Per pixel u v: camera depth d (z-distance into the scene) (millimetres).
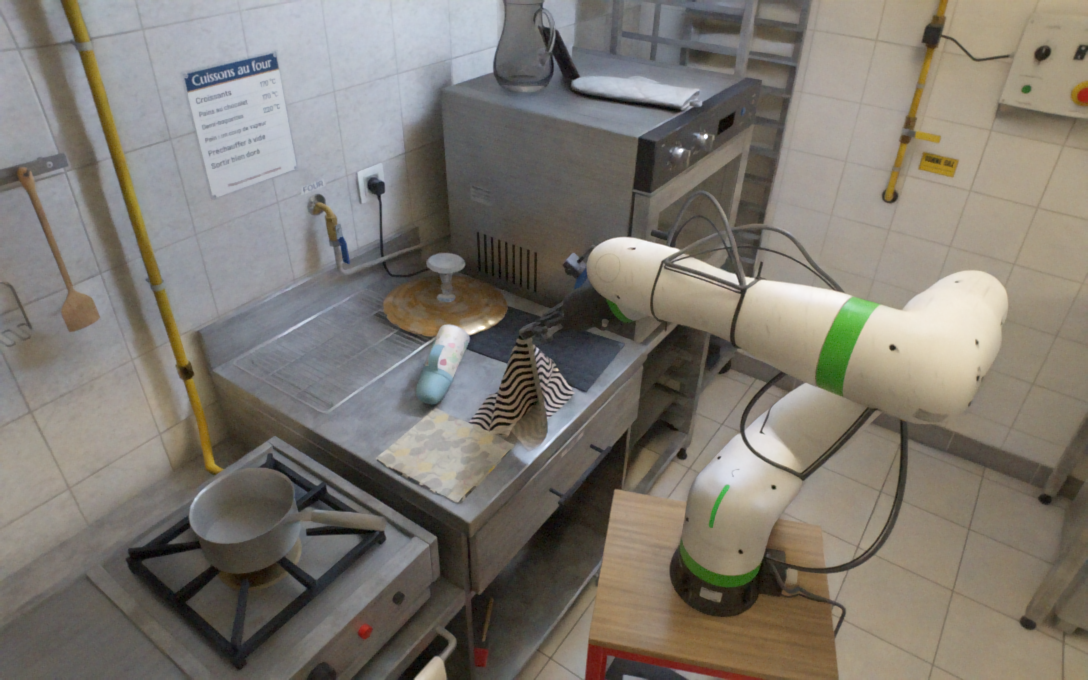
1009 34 2013
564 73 1840
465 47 1919
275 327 1670
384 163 1814
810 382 897
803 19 2276
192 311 1503
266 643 1078
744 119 1868
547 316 1315
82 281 1289
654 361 2153
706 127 1669
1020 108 2079
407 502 1321
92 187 1248
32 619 1097
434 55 1834
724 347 3029
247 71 1420
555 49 1770
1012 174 2169
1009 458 2569
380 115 1750
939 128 2232
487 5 1935
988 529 2389
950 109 2189
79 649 1057
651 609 1197
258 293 1628
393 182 1862
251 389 1514
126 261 1347
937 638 2046
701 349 2346
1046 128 2063
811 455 1166
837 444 1094
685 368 2419
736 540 1097
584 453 1566
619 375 1585
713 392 2971
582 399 1508
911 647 2022
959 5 2051
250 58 1416
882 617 2105
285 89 1508
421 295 1786
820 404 1120
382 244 1859
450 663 1541
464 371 1580
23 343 1237
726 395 2957
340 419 1440
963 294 879
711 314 960
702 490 1108
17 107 1112
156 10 1235
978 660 1989
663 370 2280
